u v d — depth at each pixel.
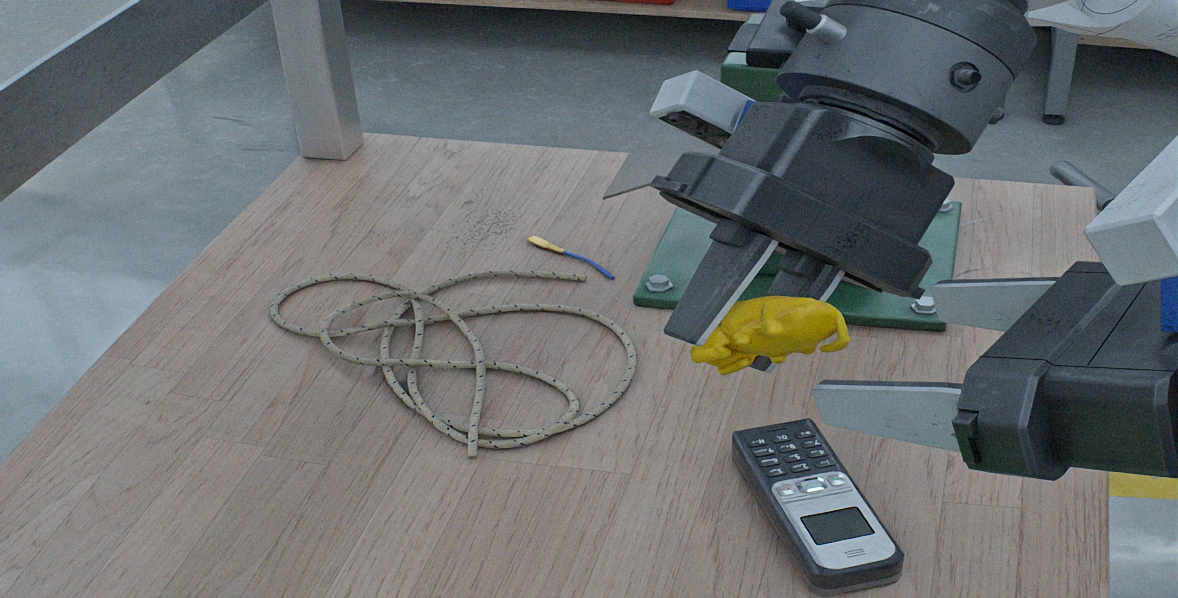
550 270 0.968
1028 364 0.443
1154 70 3.288
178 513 0.709
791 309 0.534
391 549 0.699
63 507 0.703
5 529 0.680
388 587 0.671
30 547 0.669
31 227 2.435
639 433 0.805
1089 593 0.688
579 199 1.064
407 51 3.262
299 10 1.023
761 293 0.932
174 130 2.837
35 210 2.495
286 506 0.724
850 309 0.917
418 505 0.734
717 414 0.825
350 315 0.904
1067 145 2.901
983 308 0.545
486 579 0.683
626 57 3.259
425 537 0.710
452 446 0.784
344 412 0.807
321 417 0.801
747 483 0.766
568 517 0.732
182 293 0.916
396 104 2.988
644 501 0.748
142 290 2.262
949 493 0.763
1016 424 0.431
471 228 1.017
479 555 0.699
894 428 0.477
